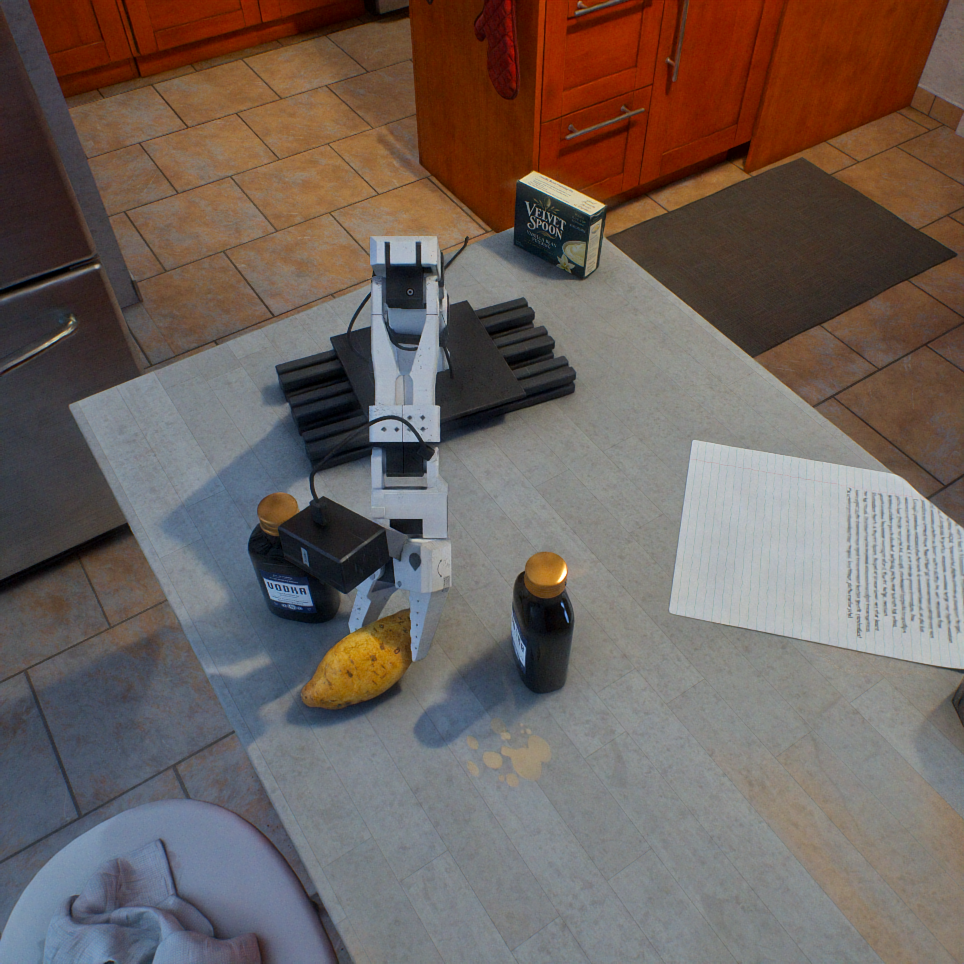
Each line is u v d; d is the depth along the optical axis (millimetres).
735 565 843
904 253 2618
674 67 2370
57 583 1923
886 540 861
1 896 1531
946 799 707
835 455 929
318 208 2772
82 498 1789
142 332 2419
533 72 2188
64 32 2978
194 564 845
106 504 1833
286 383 955
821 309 2464
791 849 683
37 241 1408
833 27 2654
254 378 999
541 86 2215
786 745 735
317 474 913
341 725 746
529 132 2313
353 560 640
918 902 660
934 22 2912
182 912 920
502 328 1022
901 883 668
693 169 2869
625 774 720
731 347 1031
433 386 722
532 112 2264
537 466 920
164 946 871
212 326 2433
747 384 993
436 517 721
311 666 779
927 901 660
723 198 2790
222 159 2941
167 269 2586
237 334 2414
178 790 1645
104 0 2976
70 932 870
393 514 721
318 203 2788
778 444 938
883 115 3094
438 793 710
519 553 853
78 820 1612
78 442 1696
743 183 2841
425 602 719
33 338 1510
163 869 951
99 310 1544
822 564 844
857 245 2642
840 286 2525
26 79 1256
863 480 907
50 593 1907
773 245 2642
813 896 663
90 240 1458
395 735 740
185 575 838
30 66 1975
